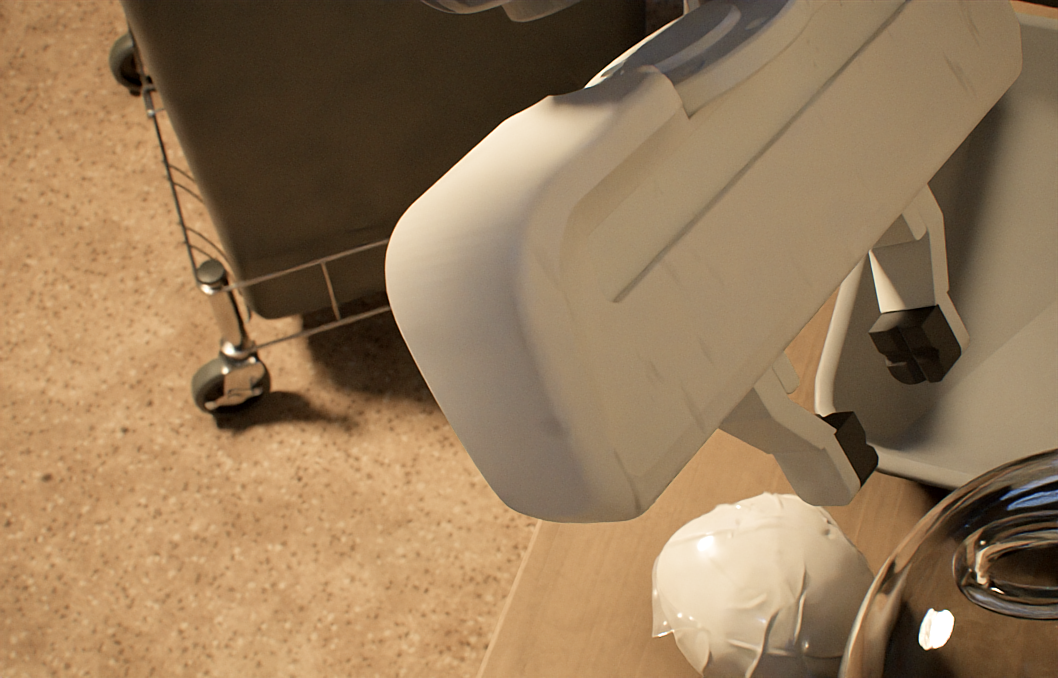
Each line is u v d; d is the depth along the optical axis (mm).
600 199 355
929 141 432
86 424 1808
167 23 1362
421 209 372
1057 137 812
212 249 1927
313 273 1671
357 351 1839
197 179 1542
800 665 631
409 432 1779
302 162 1537
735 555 640
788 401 402
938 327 442
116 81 2079
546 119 377
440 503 1730
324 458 1768
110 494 1759
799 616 629
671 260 372
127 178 1993
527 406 352
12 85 2086
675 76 384
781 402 400
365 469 1757
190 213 1958
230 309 1658
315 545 1712
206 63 1408
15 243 1949
